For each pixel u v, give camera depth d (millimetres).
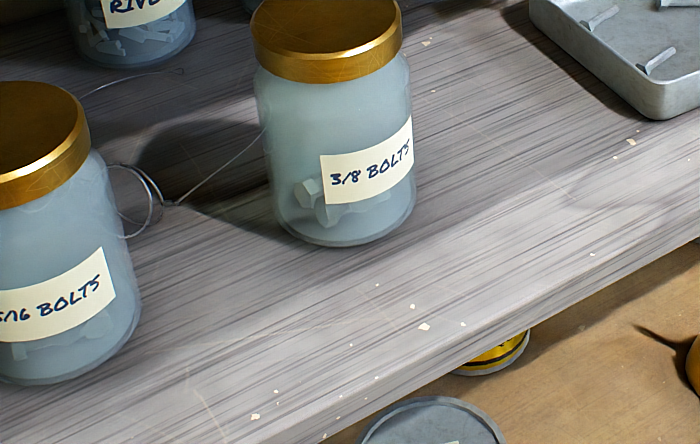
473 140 629
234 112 650
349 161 519
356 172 525
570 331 987
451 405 751
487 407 919
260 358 500
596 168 610
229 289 535
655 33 714
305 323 517
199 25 727
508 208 583
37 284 448
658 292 1026
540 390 933
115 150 621
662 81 626
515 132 636
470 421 742
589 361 959
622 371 950
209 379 490
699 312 1006
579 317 1000
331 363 498
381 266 548
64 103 458
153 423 471
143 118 645
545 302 540
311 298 530
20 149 433
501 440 726
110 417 473
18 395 483
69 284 457
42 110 454
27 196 429
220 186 596
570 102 660
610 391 933
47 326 461
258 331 513
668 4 729
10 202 426
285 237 564
